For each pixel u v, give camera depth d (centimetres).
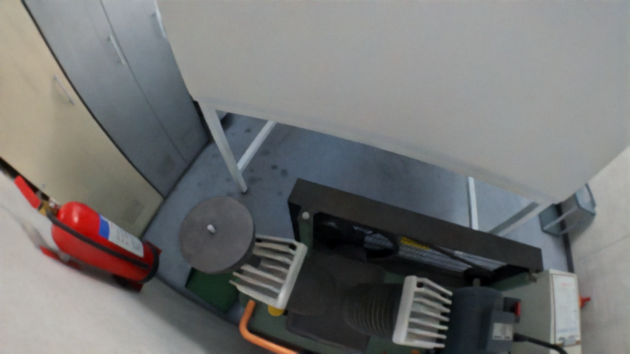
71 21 39.9
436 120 49.7
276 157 156.7
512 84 33.3
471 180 119.6
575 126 29.6
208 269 23.0
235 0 40.4
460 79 38.8
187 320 58.7
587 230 86.4
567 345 34.9
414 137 56.7
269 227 125.5
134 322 33.2
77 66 51.8
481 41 30.4
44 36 32.5
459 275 56.1
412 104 49.1
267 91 62.0
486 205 133.4
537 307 53.6
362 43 41.6
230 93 67.3
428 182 145.1
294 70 53.1
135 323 33.1
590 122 26.1
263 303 57.6
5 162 39.5
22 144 37.2
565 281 50.3
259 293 29.8
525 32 24.0
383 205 44.5
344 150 161.2
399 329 27.2
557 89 27.4
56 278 22.7
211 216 26.8
